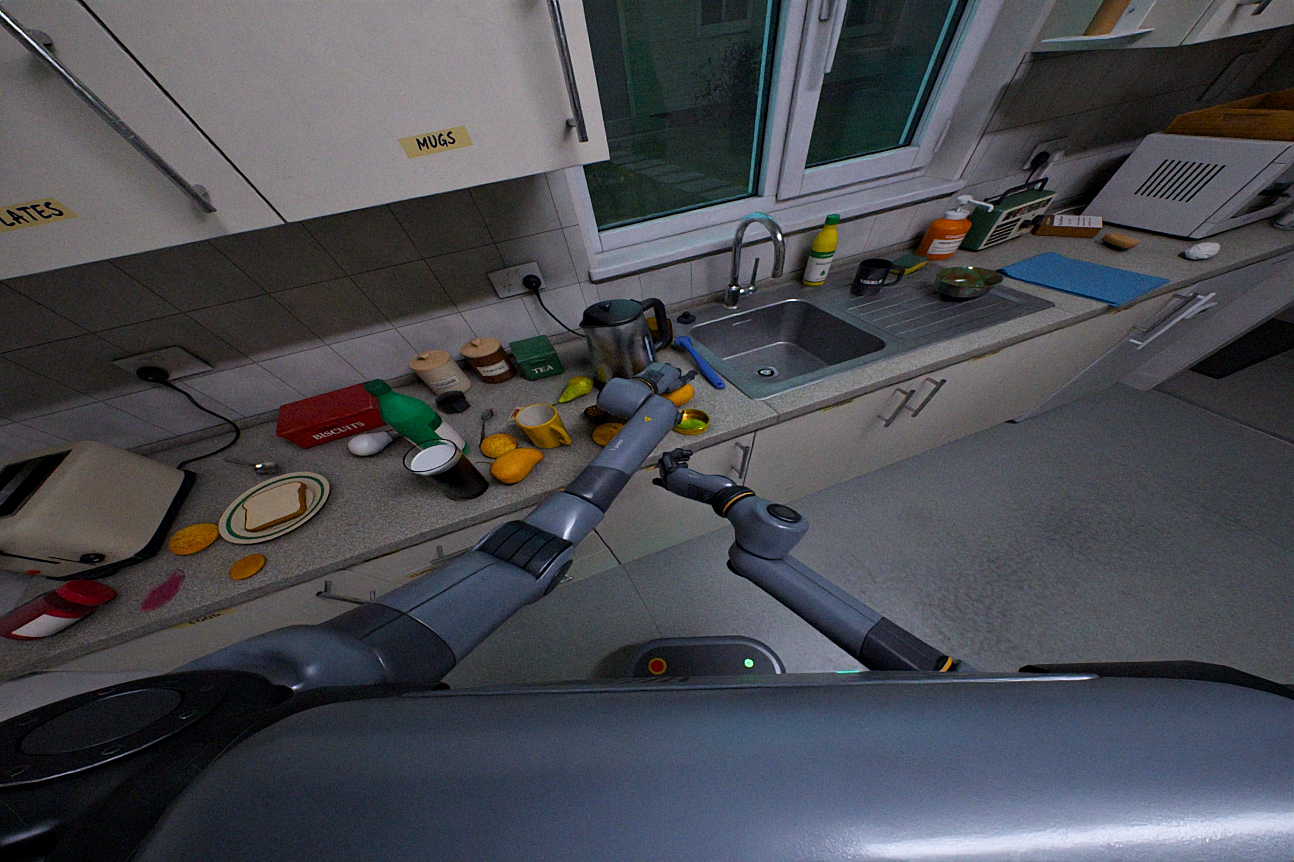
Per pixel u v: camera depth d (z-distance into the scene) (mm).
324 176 461
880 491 1616
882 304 1079
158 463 799
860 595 1340
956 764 80
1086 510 1468
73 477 658
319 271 763
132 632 640
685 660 1050
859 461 1376
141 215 434
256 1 351
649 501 1004
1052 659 1160
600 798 80
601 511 479
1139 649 1155
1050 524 1445
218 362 834
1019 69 931
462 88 442
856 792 77
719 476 559
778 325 1206
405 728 100
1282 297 1403
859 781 79
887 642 401
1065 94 1032
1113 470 1573
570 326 1078
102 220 427
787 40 799
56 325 690
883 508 1560
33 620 597
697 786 81
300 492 772
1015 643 1197
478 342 913
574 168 851
